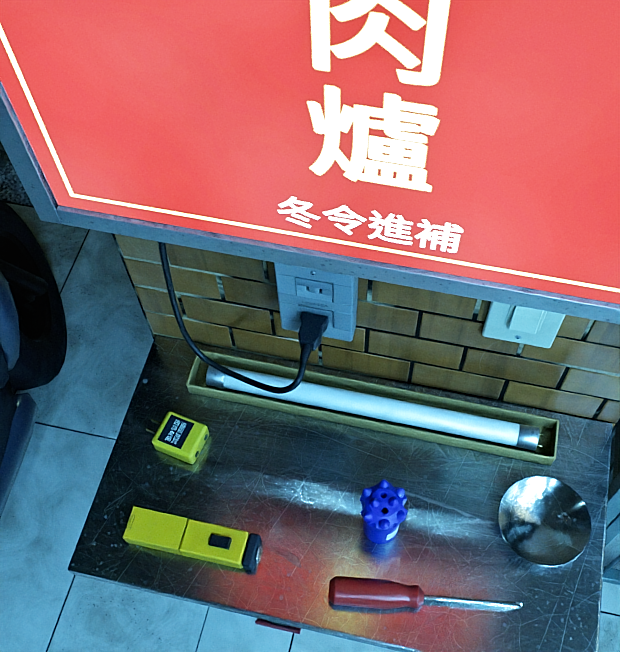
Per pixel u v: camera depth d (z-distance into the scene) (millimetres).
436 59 414
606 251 511
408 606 847
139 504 918
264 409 972
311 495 920
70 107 508
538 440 944
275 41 427
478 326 845
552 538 888
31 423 1681
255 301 904
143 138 518
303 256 585
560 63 399
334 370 996
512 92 421
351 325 814
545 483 908
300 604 862
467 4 382
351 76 436
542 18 380
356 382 965
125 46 454
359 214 535
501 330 824
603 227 493
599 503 909
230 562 865
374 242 557
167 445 925
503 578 871
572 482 922
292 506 914
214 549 870
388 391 966
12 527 1813
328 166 501
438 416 931
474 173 478
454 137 457
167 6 423
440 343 893
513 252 533
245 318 941
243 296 901
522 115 432
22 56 479
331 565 881
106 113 506
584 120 426
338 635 853
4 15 455
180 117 494
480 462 935
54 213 610
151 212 586
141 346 2031
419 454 941
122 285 2120
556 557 872
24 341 1741
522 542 887
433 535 895
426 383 979
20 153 556
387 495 832
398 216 528
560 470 929
